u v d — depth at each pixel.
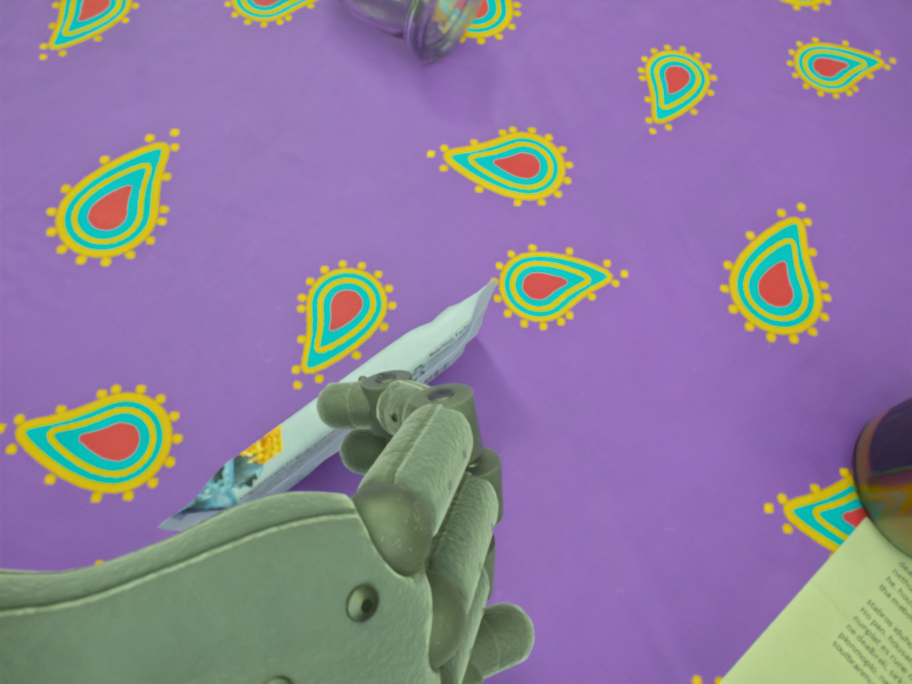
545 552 0.267
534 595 0.261
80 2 0.358
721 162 0.348
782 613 0.264
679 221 0.332
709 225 0.333
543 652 0.253
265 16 0.364
